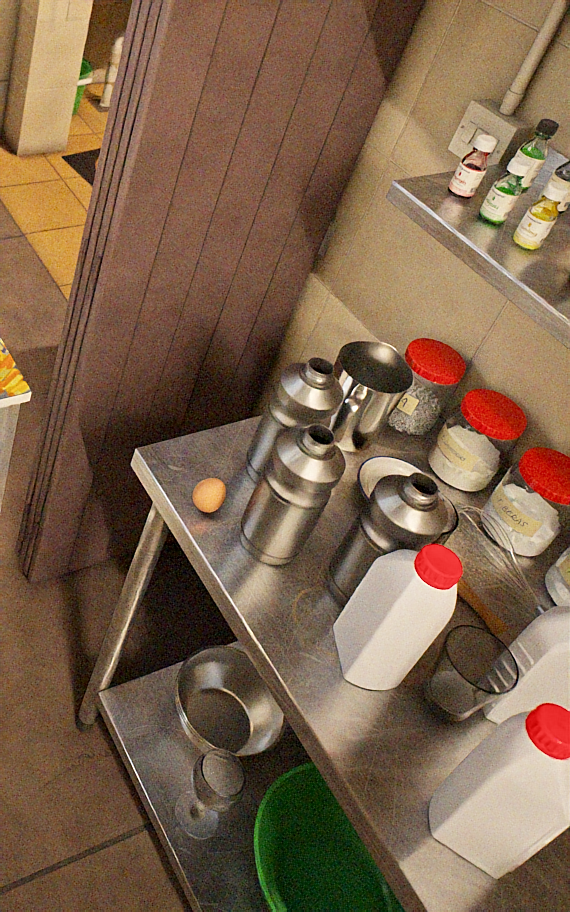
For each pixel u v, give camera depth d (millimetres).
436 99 1417
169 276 1565
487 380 1405
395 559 1024
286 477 1119
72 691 1906
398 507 1068
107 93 3975
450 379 1366
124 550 2137
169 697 1717
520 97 1267
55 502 1883
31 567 2039
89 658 1969
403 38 1422
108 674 1682
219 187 1472
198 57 1284
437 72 1407
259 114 1403
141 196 1415
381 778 1011
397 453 1407
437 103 1416
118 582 2126
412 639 1017
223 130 1394
